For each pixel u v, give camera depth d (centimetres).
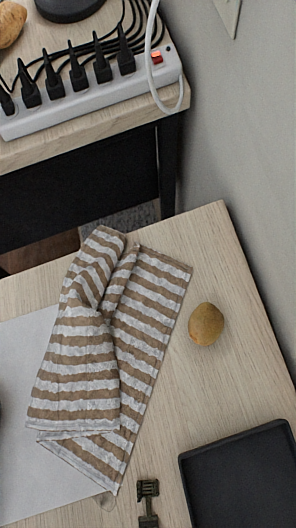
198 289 46.1
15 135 52.8
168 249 48.7
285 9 26.5
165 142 65.3
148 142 70.1
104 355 41.6
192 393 41.6
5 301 48.6
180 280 46.4
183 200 88.9
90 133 54.6
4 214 75.0
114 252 46.8
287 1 26.0
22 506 39.2
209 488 37.6
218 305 45.1
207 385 41.7
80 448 40.3
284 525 35.7
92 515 38.2
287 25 26.8
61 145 54.8
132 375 42.7
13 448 41.5
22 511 39.0
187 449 39.5
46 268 49.7
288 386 40.7
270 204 37.6
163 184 77.3
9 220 77.4
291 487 36.8
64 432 40.7
